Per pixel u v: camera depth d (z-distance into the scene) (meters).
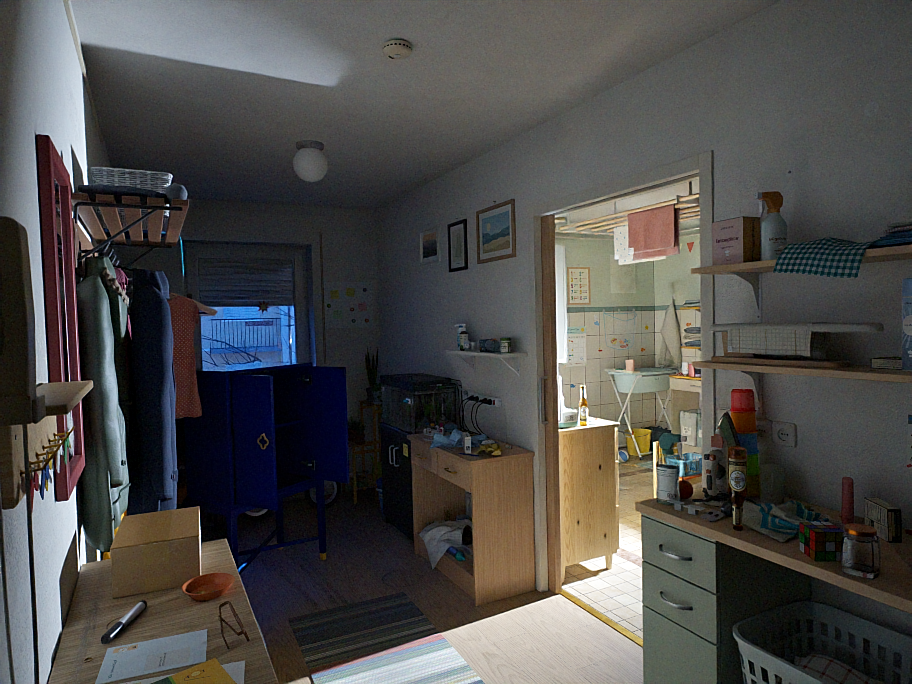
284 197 4.677
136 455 1.672
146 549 1.265
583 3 1.889
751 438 1.951
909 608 1.232
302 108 2.748
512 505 3.176
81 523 1.483
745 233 1.878
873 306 1.696
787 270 1.674
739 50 2.039
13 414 0.612
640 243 3.886
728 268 1.859
